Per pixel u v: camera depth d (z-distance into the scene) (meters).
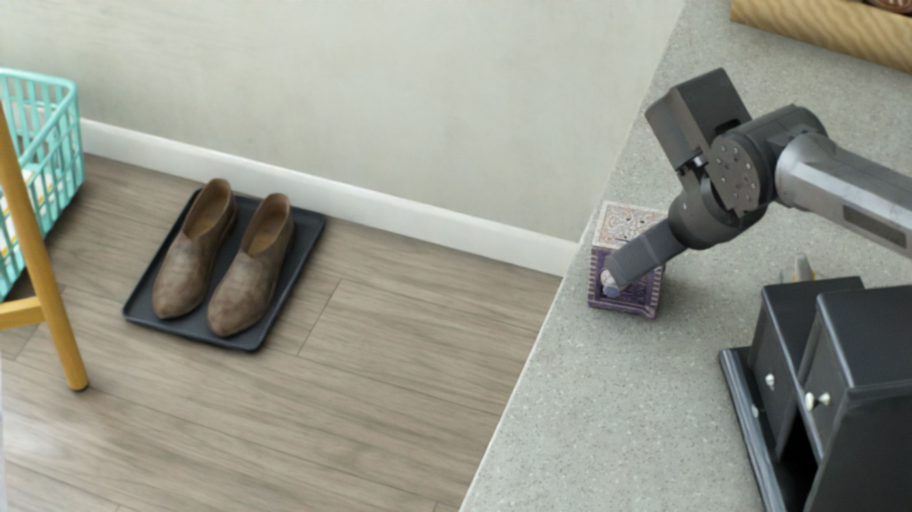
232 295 2.468
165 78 2.574
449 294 2.524
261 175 2.653
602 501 1.145
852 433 0.945
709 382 1.225
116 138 2.734
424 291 2.530
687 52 1.535
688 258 1.326
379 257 2.587
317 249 2.604
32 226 2.090
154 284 2.532
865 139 1.437
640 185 1.393
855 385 0.952
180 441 2.313
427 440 2.309
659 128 1.070
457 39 2.254
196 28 2.449
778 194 0.967
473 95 2.329
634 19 2.096
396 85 2.376
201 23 2.436
